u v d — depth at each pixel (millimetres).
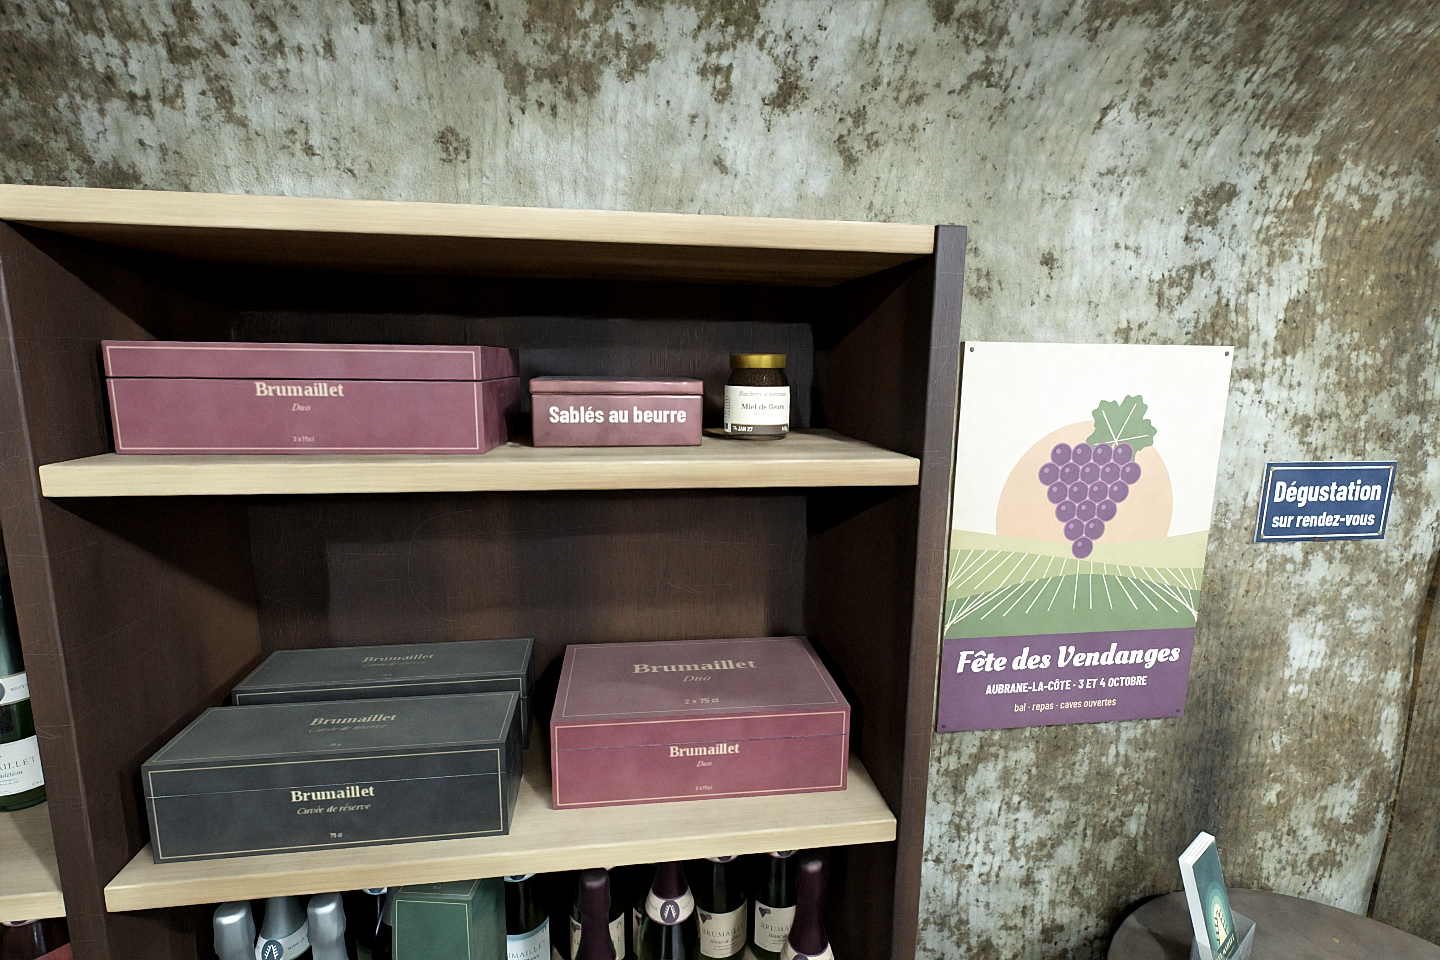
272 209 580
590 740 769
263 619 948
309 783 696
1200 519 1140
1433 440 1195
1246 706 1234
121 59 793
